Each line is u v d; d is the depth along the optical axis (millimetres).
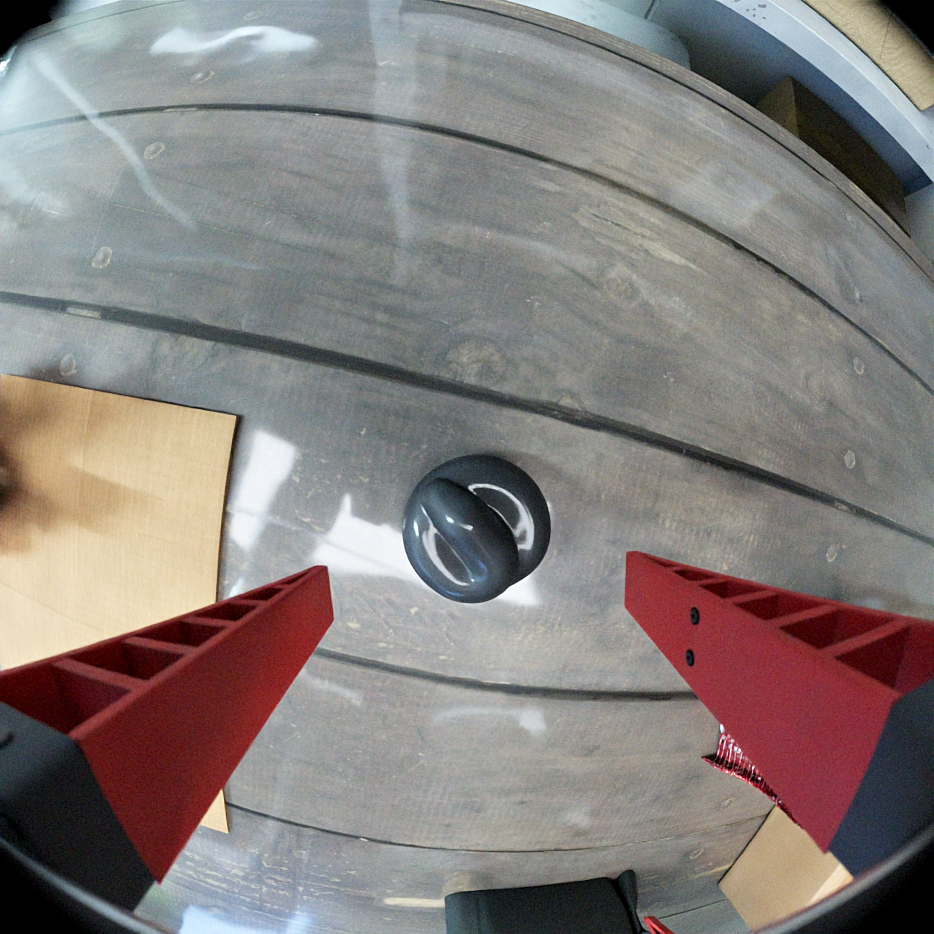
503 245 214
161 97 183
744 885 220
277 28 192
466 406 213
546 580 219
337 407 205
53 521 179
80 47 164
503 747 217
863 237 256
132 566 187
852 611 51
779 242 239
